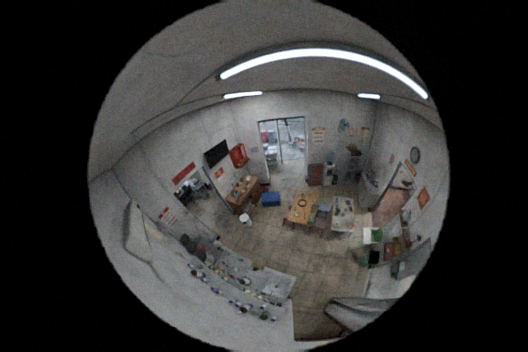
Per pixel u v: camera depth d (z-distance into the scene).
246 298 0.609
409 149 0.783
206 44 0.106
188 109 1.228
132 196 0.720
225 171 2.841
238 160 3.229
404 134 0.876
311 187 3.881
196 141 1.891
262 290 1.144
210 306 0.297
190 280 0.542
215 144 2.378
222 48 0.166
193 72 0.260
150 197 1.080
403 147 0.993
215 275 0.834
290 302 0.972
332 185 3.739
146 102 0.207
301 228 2.753
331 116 2.508
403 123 0.814
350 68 0.322
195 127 1.783
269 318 0.367
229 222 3.243
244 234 2.862
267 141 7.957
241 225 3.118
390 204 2.227
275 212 3.336
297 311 0.901
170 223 1.436
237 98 2.351
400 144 1.096
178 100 0.551
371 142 2.743
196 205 4.005
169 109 0.628
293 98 2.323
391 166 1.544
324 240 2.307
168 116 0.872
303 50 0.204
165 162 1.343
